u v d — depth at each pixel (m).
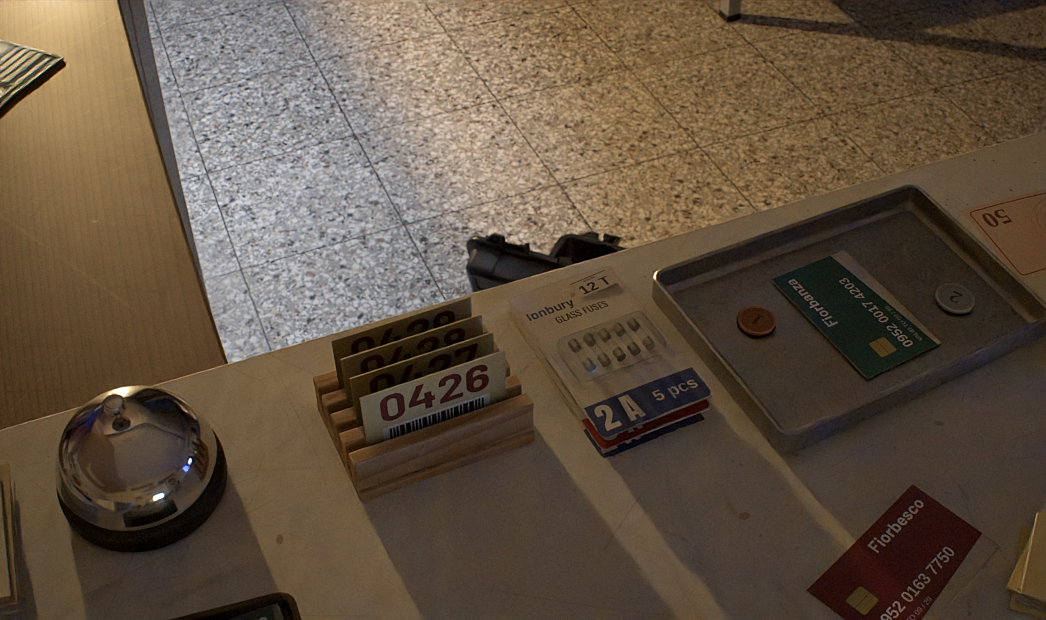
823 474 0.561
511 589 0.516
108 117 0.816
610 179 2.217
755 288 0.651
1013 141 0.762
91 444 0.513
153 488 0.511
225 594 0.511
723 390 0.601
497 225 2.121
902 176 0.731
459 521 0.543
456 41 2.576
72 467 0.513
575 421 0.586
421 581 0.518
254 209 2.157
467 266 1.522
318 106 2.397
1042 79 2.506
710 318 0.634
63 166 0.775
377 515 0.545
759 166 2.249
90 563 0.521
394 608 0.508
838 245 0.678
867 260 0.669
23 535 0.531
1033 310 0.629
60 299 0.679
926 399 0.595
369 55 2.537
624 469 0.564
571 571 0.522
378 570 0.522
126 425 0.517
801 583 0.516
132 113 0.819
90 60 0.874
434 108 2.387
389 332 0.561
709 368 0.607
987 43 2.611
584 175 2.226
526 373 0.610
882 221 0.694
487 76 2.473
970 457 0.566
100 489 0.507
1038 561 0.507
